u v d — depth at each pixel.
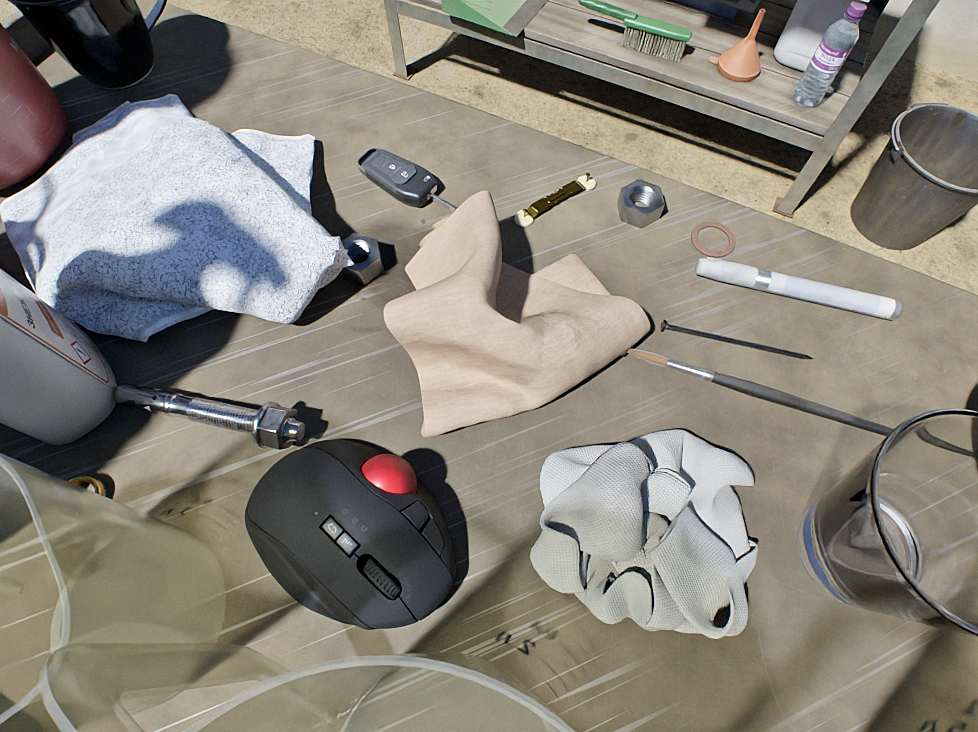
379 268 0.388
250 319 0.380
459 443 0.342
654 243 0.406
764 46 1.328
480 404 0.335
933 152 1.342
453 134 0.454
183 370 0.363
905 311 0.382
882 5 1.406
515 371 0.330
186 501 0.327
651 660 0.291
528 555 0.314
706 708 0.281
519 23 1.358
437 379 0.348
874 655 0.291
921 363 0.365
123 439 0.343
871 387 0.357
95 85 0.484
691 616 0.273
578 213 0.418
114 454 0.339
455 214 0.372
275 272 0.351
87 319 0.366
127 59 0.455
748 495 0.328
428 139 0.452
